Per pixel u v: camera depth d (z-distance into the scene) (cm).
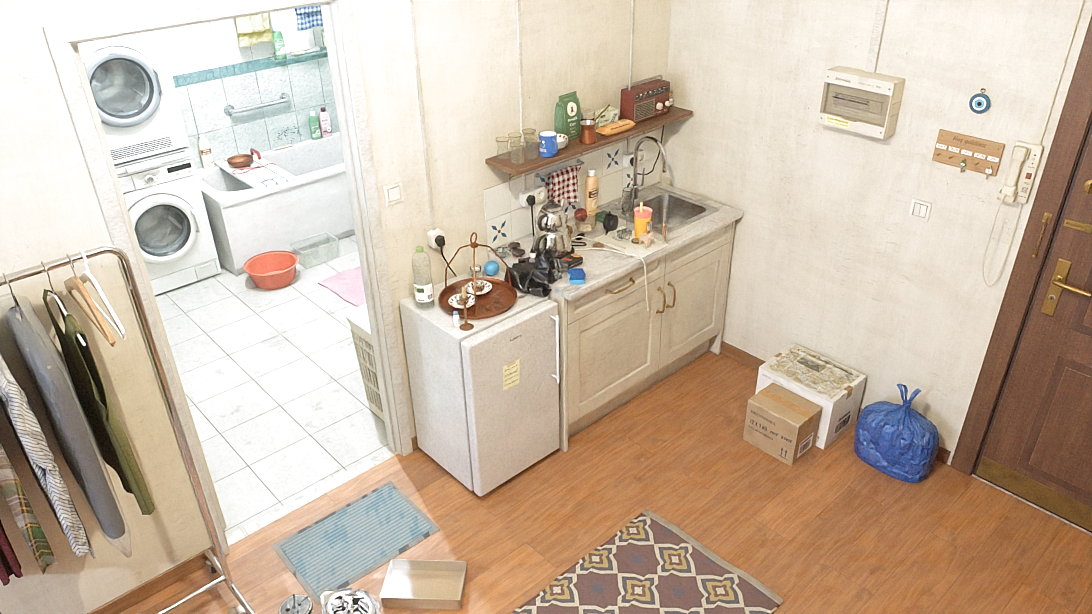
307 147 616.1
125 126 470.8
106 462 269.7
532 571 325.8
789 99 368.6
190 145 562.4
